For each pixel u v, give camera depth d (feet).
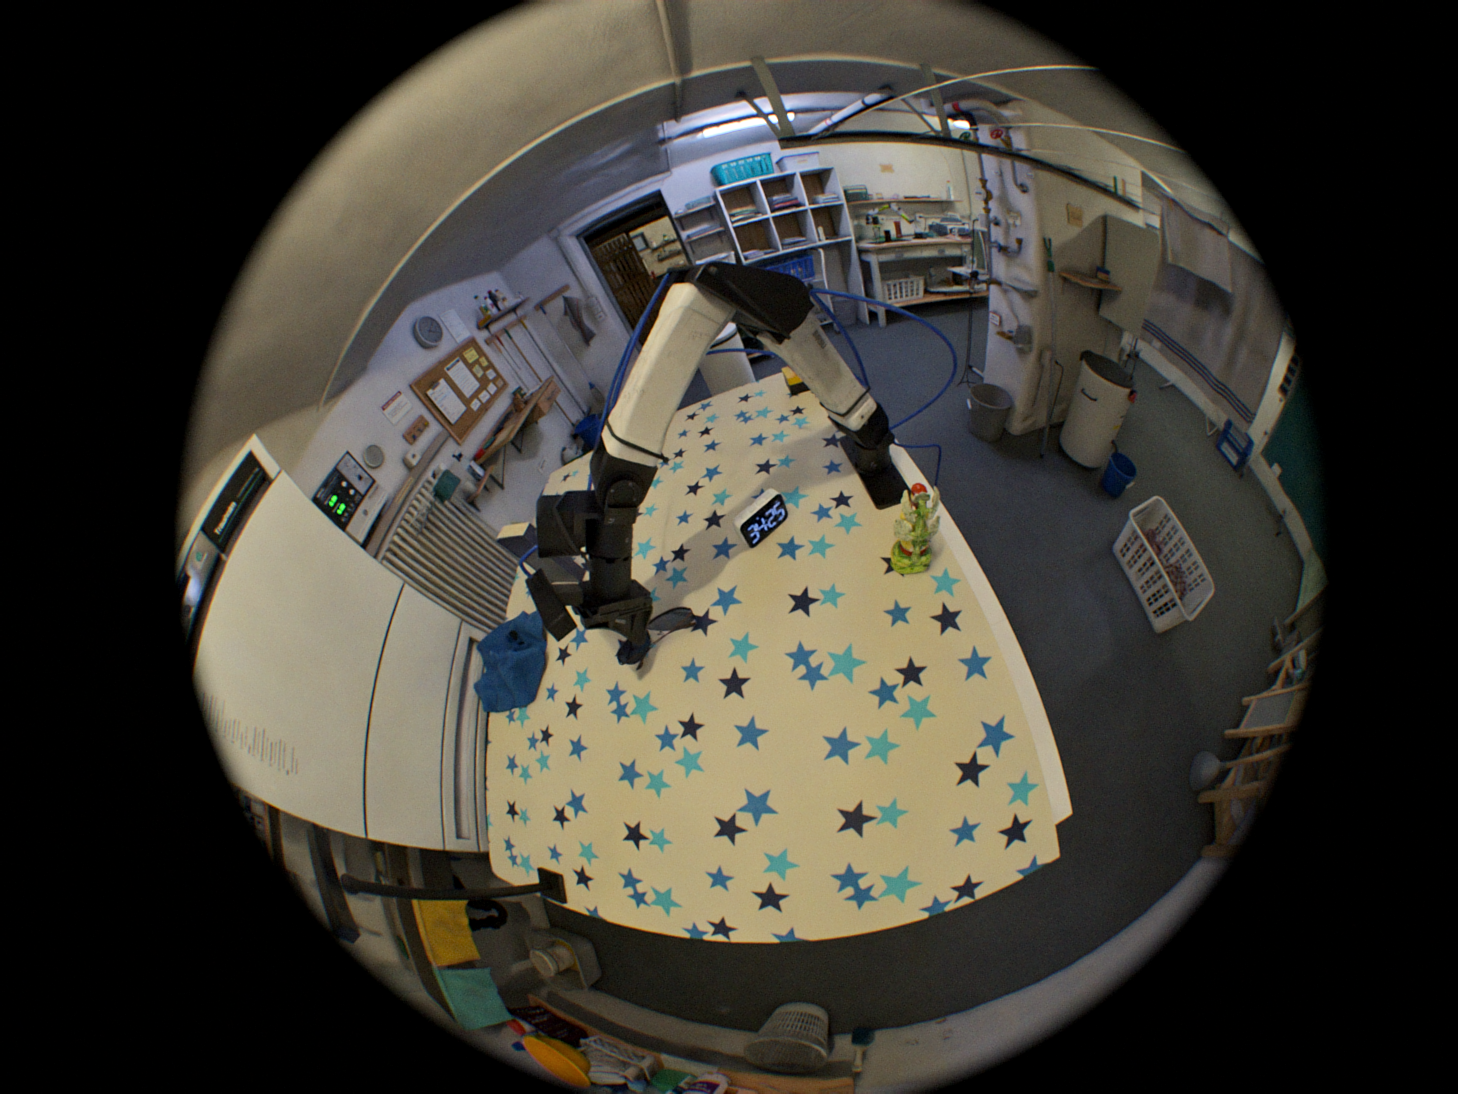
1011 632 1.143
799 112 2.957
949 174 5.556
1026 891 1.354
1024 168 1.405
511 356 7.092
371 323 1.627
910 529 1.208
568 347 9.332
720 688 1.433
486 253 4.328
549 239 6.225
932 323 8.665
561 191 3.646
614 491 1.038
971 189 5.872
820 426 2.283
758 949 1.907
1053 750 0.782
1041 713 0.896
